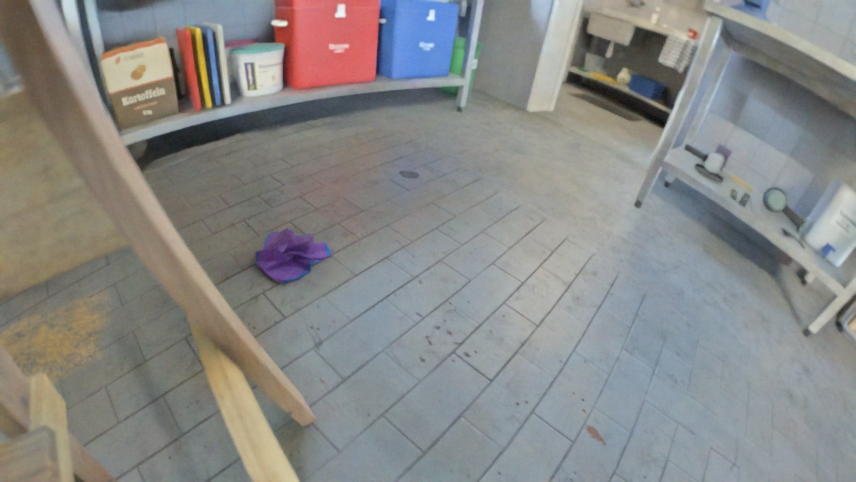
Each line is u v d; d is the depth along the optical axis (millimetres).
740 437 562
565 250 1000
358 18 1245
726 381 678
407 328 736
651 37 2700
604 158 1668
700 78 877
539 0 1682
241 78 1188
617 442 569
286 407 482
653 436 577
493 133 1679
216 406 557
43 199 191
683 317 837
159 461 464
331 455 526
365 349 688
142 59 875
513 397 635
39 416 229
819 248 802
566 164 1507
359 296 789
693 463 528
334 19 1195
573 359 711
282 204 1031
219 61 1042
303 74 1286
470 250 950
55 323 611
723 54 1031
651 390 658
